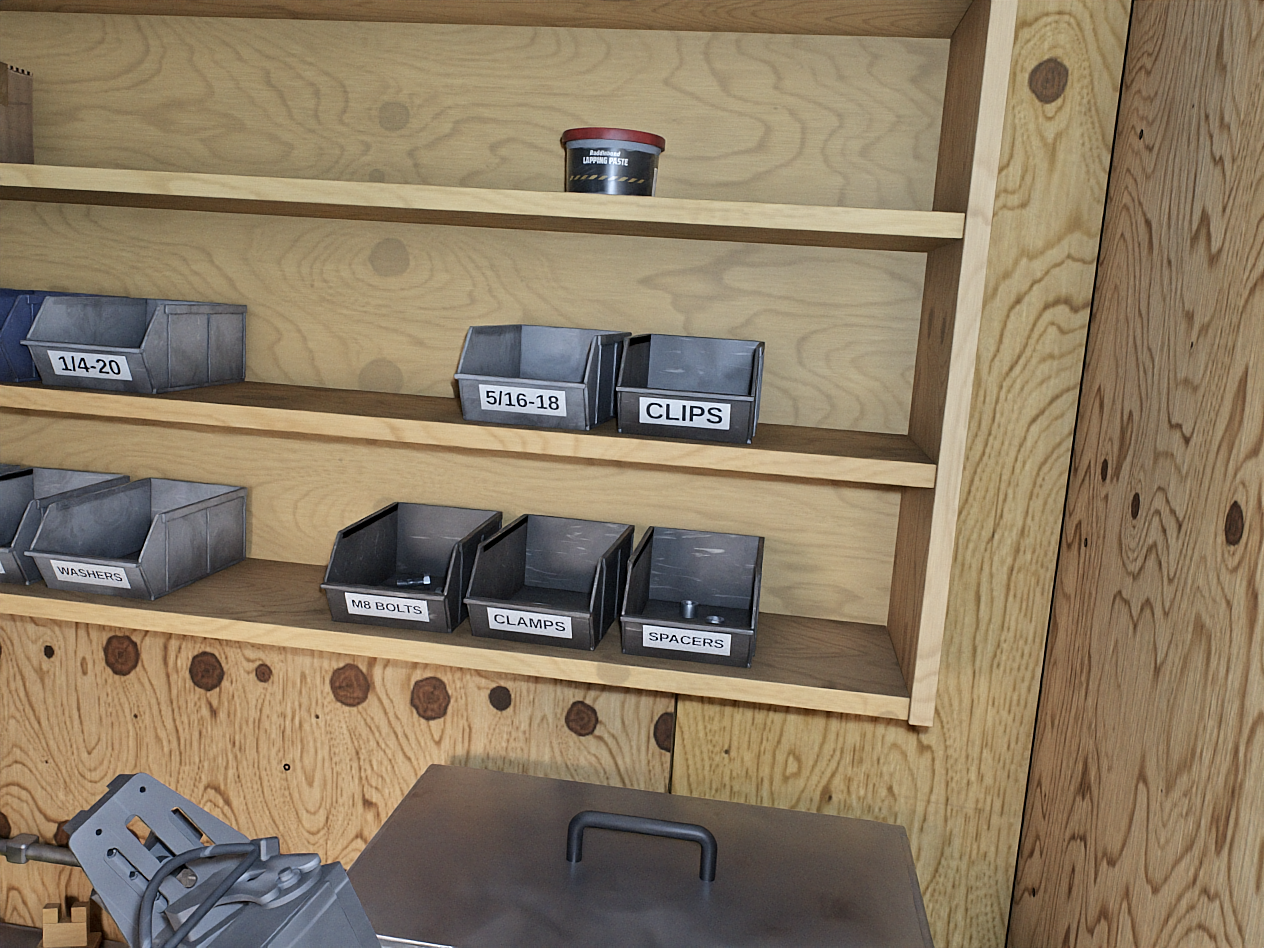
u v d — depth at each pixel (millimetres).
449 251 977
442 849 850
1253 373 592
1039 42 886
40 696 1130
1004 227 912
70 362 862
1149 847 681
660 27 908
